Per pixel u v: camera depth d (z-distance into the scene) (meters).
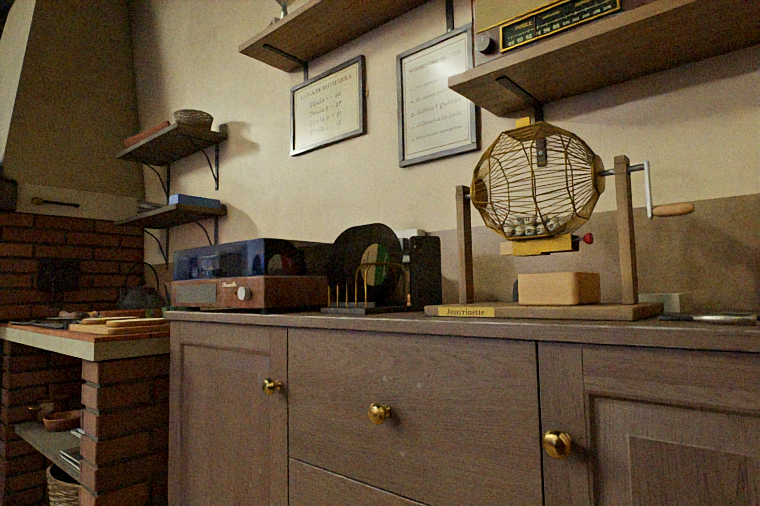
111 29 2.543
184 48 2.180
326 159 1.486
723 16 0.697
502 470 0.620
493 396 0.633
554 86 0.933
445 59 1.193
